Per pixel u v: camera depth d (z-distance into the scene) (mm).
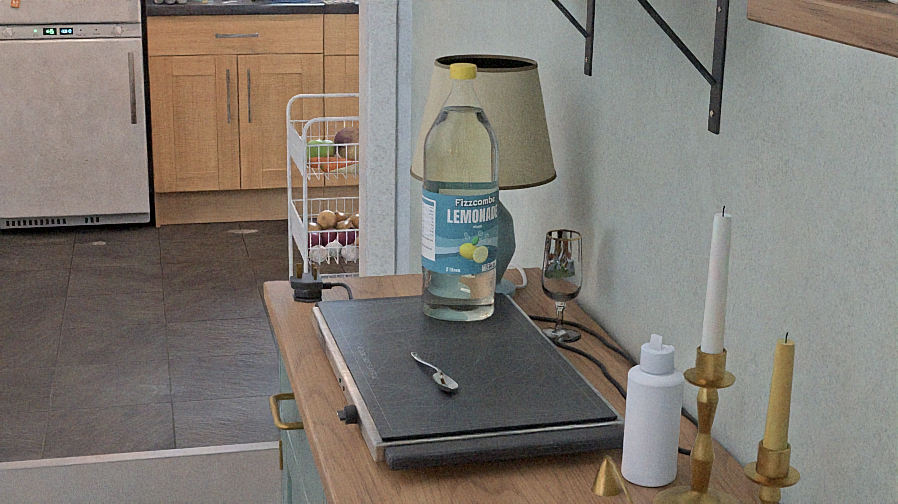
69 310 4216
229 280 4560
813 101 1209
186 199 5243
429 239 1617
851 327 1162
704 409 1211
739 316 1387
